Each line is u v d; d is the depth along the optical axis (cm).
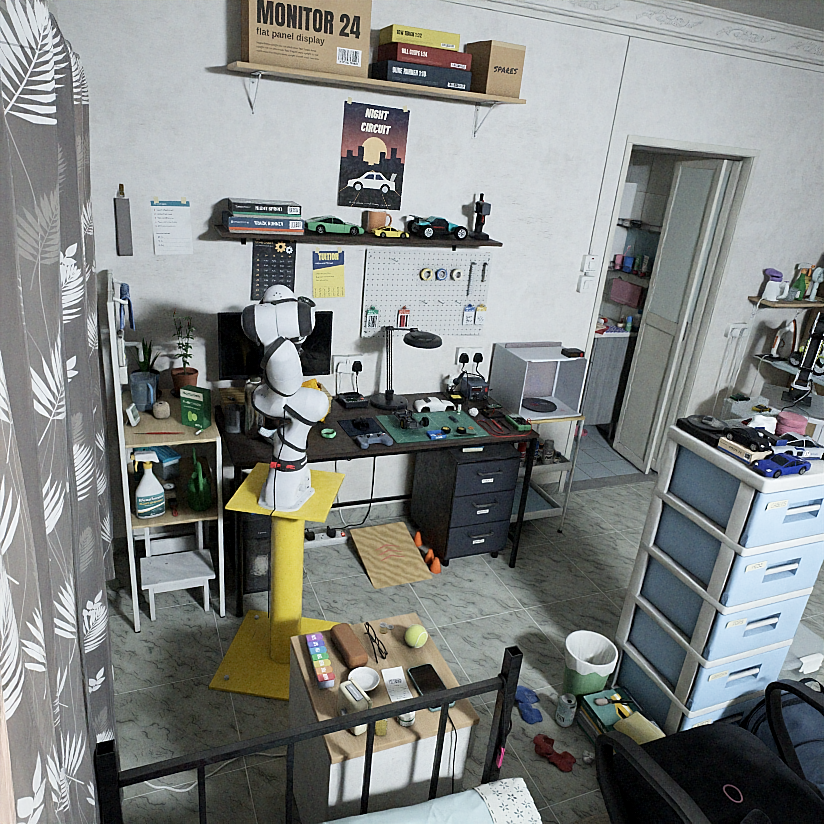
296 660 188.2
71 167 104.5
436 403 322.8
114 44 241.8
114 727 148.3
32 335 76.2
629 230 476.9
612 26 309.5
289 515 222.3
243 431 282.9
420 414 317.7
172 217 271.2
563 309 363.0
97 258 266.7
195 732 229.9
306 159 282.3
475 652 278.7
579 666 246.0
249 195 279.3
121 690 243.6
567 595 320.4
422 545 348.5
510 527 373.1
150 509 257.4
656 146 345.0
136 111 252.4
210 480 290.3
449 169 307.9
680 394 430.5
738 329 414.4
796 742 201.9
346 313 316.0
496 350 350.6
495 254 334.1
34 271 75.4
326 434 283.8
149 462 252.3
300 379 211.3
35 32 67.4
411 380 343.8
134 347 285.3
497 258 335.4
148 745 223.5
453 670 268.0
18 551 61.6
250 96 264.7
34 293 75.9
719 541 209.8
